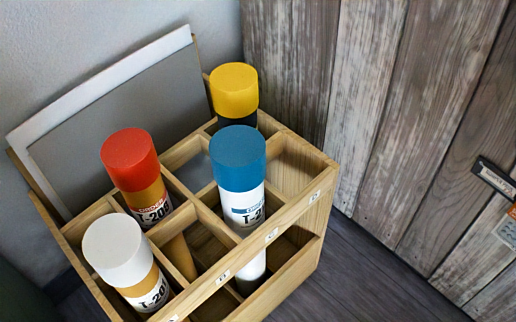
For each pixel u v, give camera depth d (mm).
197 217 744
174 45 769
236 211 663
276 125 791
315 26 726
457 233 766
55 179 736
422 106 653
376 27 617
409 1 544
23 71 625
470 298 841
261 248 694
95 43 700
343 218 1189
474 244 735
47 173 715
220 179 599
